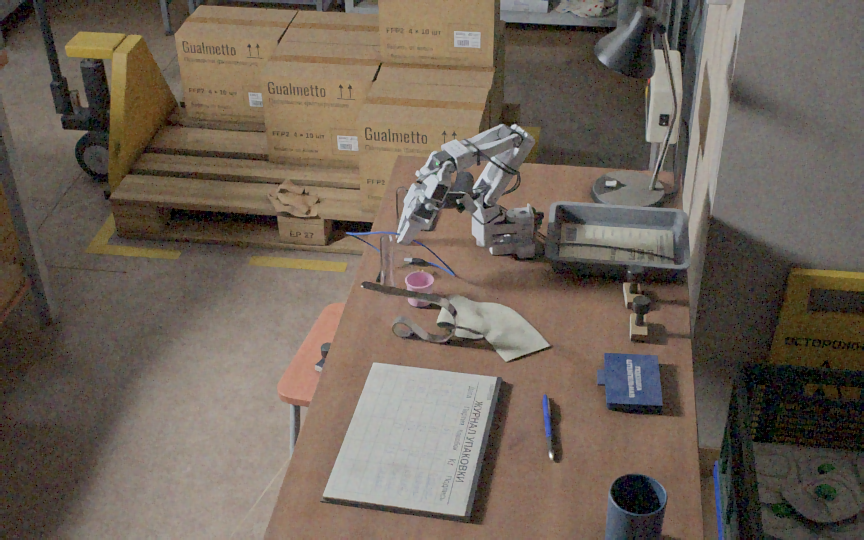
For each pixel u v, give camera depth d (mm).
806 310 2322
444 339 1851
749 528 1994
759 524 1925
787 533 2132
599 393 1753
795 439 2481
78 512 2556
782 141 2120
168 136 3724
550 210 2118
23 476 2650
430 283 1917
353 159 3525
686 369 1799
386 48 3430
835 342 2333
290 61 3470
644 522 1419
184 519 2537
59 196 3692
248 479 2638
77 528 2517
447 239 2112
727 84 2132
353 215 3320
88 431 2775
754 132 2117
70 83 4388
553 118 4124
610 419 1704
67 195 3696
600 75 4420
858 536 2127
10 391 2899
